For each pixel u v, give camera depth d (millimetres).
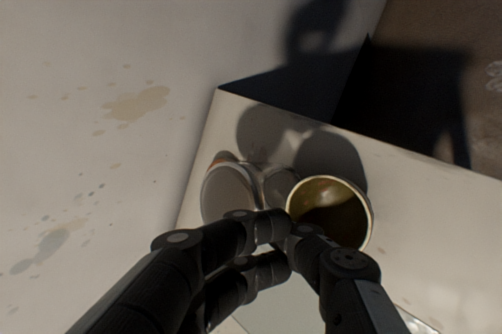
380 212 254
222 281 116
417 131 928
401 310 239
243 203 207
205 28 366
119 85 300
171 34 327
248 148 368
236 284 119
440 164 224
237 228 118
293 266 135
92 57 266
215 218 227
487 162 805
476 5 835
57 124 265
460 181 215
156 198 422
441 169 224
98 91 284
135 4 279
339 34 758
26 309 318
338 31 743
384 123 999
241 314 365
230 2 383
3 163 242
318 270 107
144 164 375
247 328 357
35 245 295
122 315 55
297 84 668
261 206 201
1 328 302
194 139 438
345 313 74
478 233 207
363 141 267
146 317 59
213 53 396
